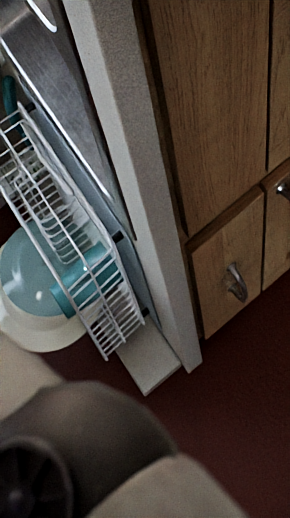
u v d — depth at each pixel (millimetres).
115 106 723
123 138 777
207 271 1279
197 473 114
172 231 1009
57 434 111
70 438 110
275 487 1613
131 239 1182
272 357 1709
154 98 835
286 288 1758
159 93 818
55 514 104
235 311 1561
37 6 802
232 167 1046
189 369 1559
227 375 1709
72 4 642
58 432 111
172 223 991
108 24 625
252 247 1343
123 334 1605
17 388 121
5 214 1916
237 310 1565
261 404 1677
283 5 827
